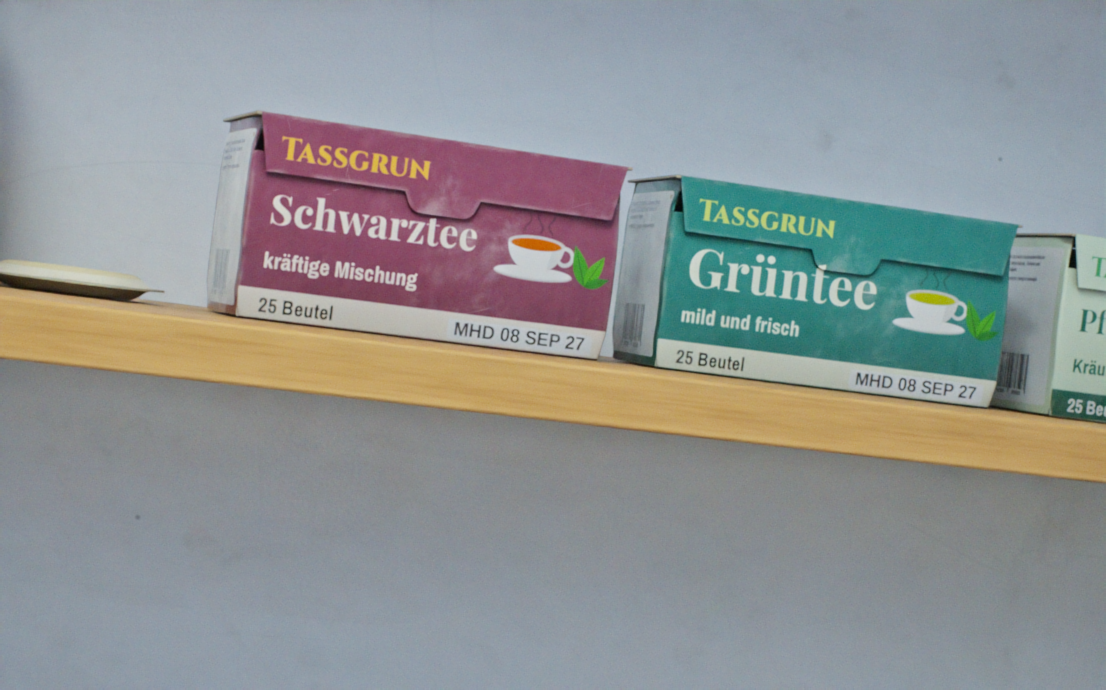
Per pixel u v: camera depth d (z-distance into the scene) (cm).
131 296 77.6
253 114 74.5
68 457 86.4
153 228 86.9
